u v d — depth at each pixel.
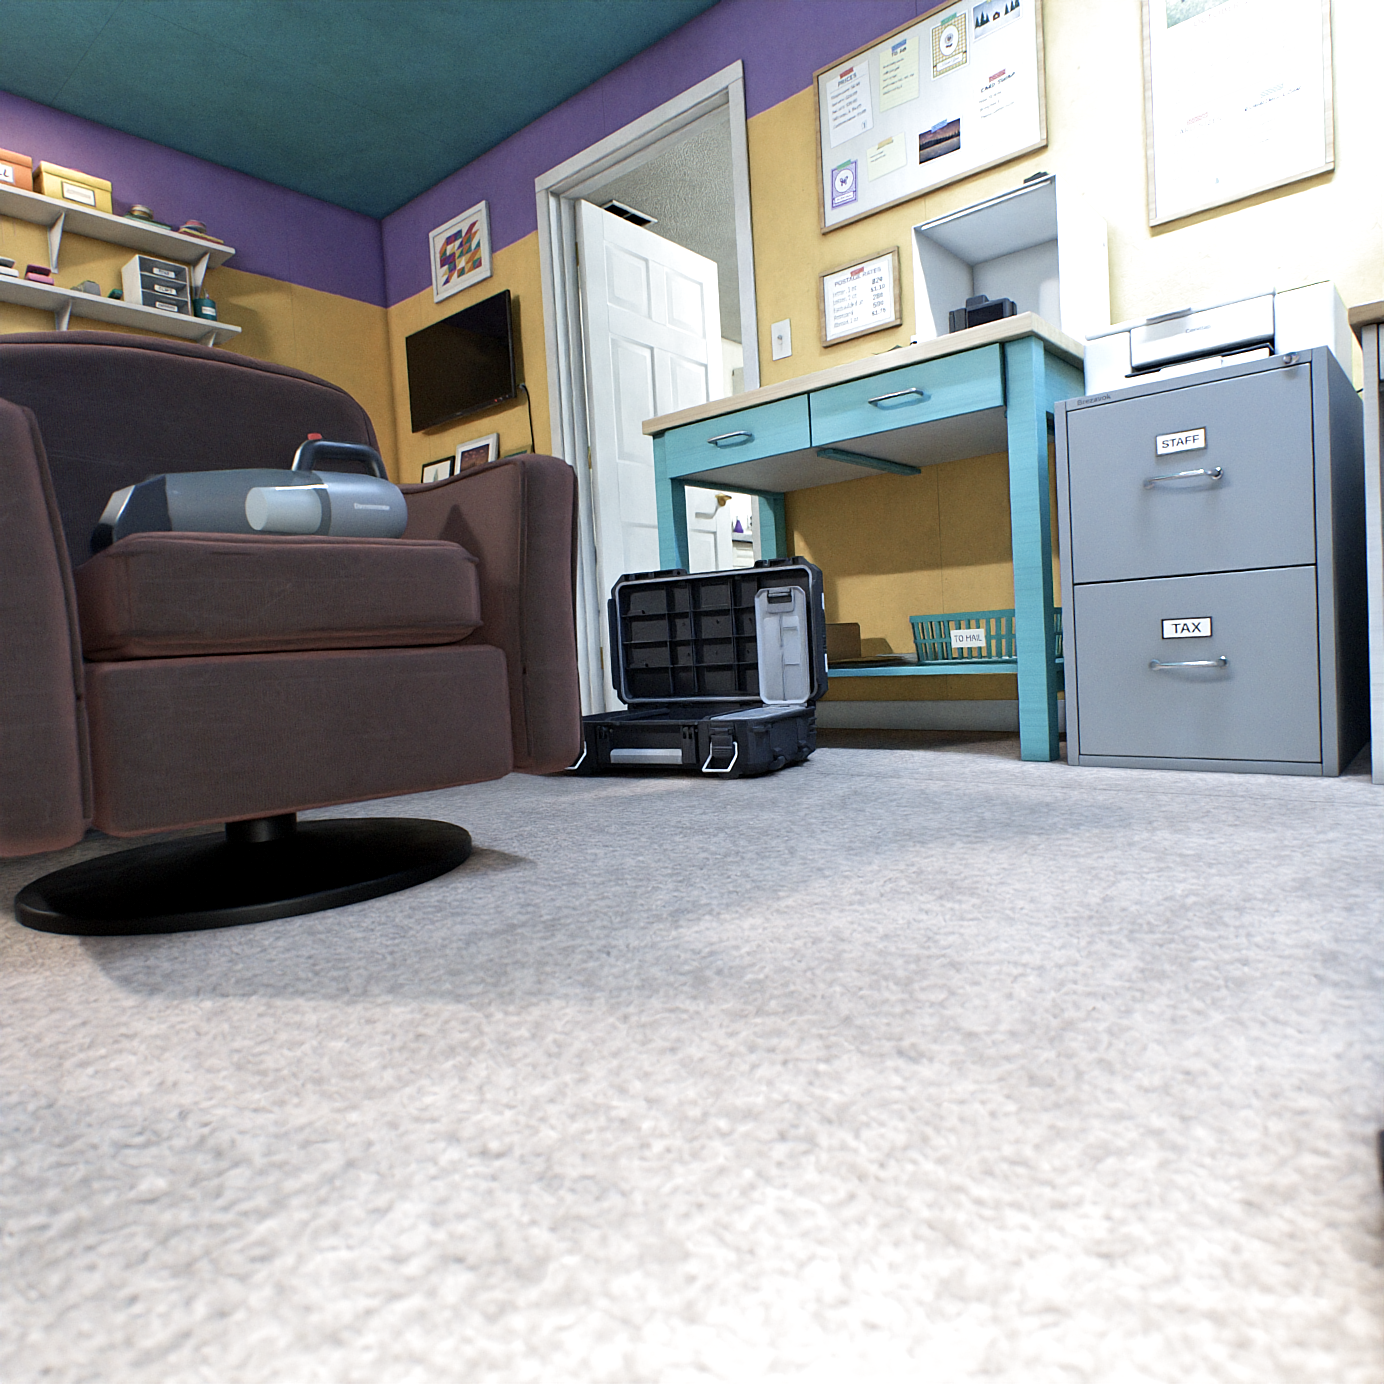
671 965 0.807
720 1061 0.616
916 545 2.634
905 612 2.672
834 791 1.670
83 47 2.992
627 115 3.238
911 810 1.450
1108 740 1.761
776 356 2.895
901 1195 0.458
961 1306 0.380
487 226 3.757
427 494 1.376
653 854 1.244
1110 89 2.220
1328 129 1.937
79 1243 0.457
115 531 0.987
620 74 3.246
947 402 1.950
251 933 0.978
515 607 1.177
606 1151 0.513
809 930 0.882
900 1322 0.373
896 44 2.554
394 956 0.875
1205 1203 0.438
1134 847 1.132
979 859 1.117
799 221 2.812
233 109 3.367
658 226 4.496
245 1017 0.742
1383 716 1.432
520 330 3.691
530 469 1.180
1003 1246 0.416
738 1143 0.514
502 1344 0.374
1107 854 1.106
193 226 3.529
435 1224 0.456
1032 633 1.884
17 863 1.432
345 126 3.513
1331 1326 0.358
